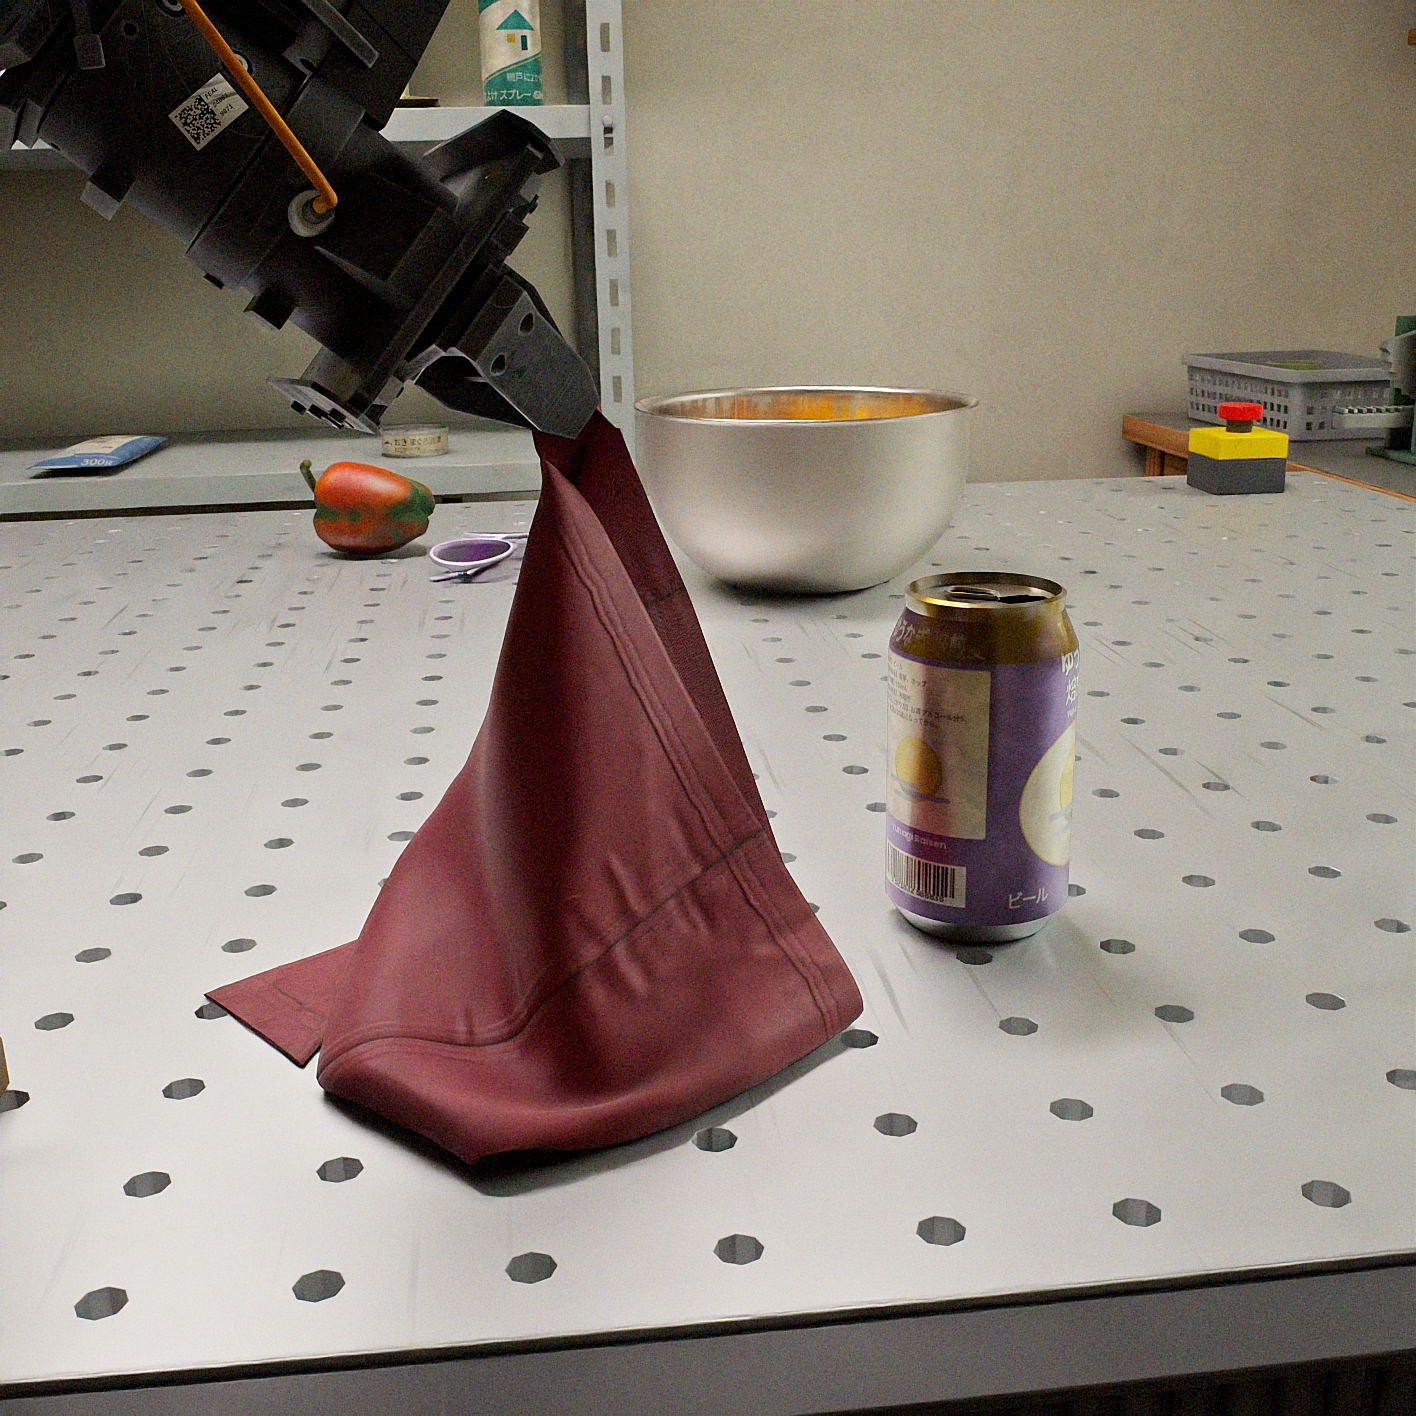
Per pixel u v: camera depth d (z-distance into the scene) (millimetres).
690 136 2026
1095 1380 345
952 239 2106
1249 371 1924
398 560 1234
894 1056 477
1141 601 1050
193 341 2019
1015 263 2126
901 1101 453
